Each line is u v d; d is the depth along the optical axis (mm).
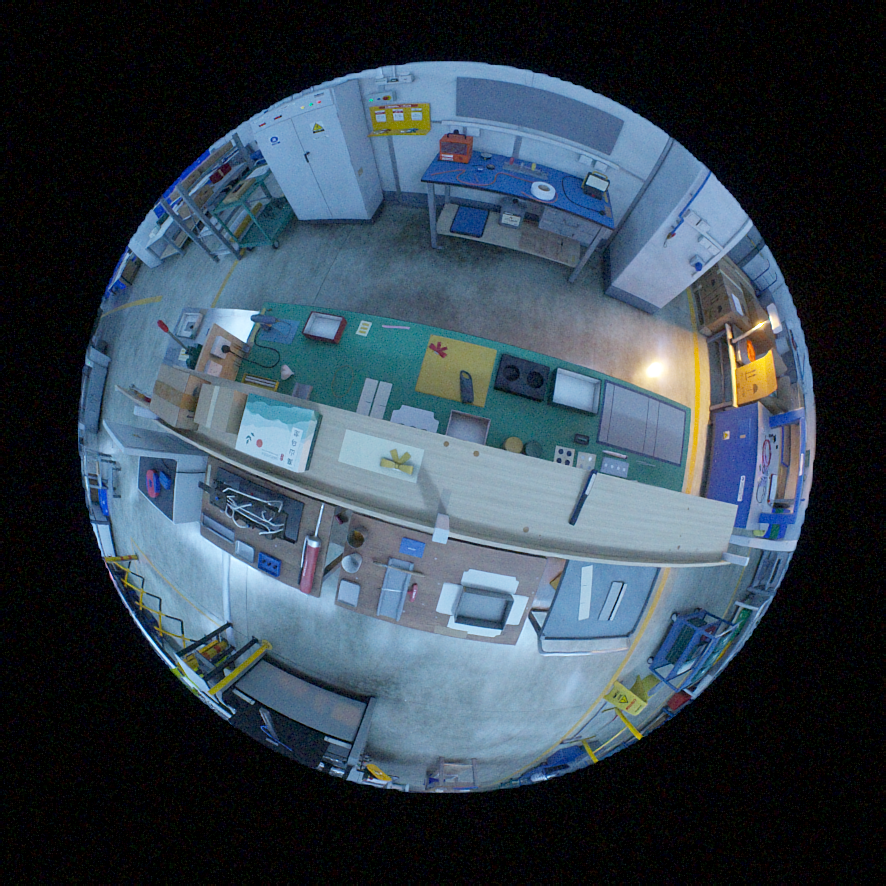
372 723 1703
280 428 705
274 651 1807
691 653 1266
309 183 1663
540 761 1508
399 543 1190
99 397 1936
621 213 1668
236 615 1844
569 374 1234
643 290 1914
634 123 569
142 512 1936
